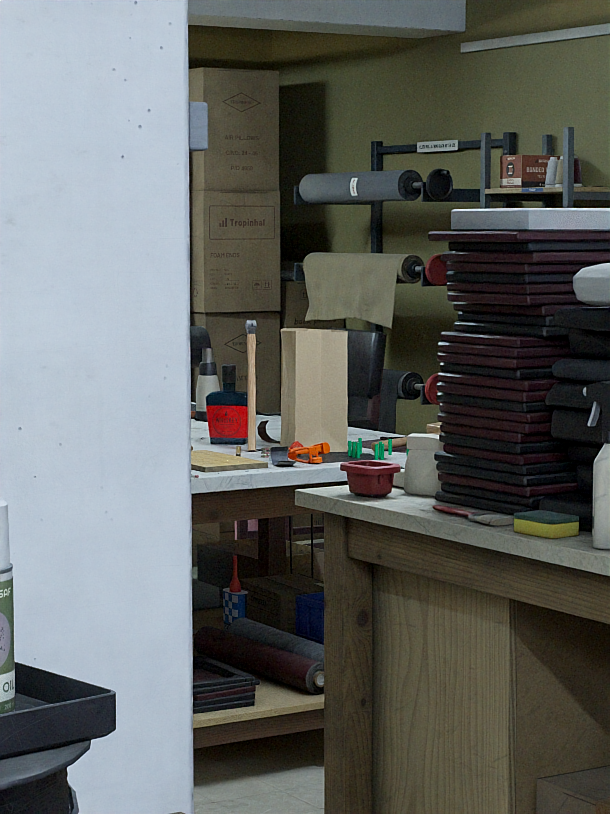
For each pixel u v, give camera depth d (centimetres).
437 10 827.6
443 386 355.1
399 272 801.4
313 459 524.1
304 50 945.6
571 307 340.6
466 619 352.6
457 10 833.0
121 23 196.0
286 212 967.3
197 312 890.2
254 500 513.6
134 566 201.6
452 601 355.9
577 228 340.2
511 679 343.2
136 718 203.1
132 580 201.6
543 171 766.1
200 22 795.7
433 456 367.2
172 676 205.0
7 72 190.0
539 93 796.0
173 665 205.0
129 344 199.3
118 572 200.7
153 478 202.0
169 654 204.6
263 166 895.2
